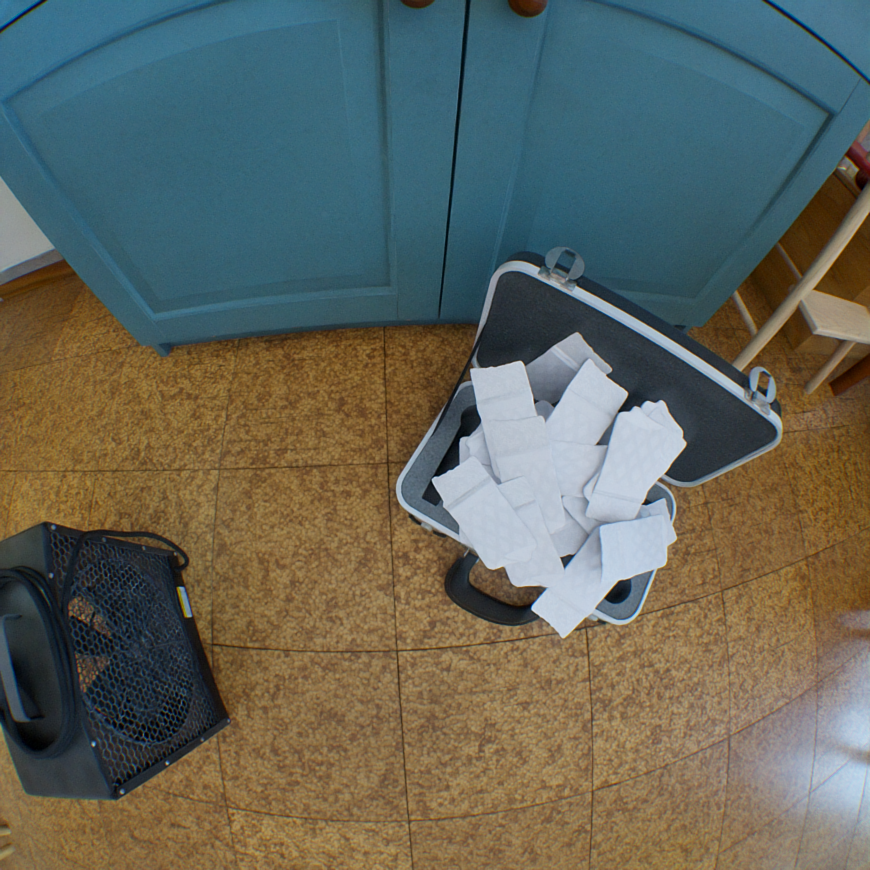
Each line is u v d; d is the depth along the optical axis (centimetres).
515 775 42.9
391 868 35.6
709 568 55.1
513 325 49.0
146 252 44.0
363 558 56.9
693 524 58.5
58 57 16.1
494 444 50.2
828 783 30.5
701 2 15.6
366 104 30.9
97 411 66.4
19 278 77.9
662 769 41.0
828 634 46.7
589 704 47.3
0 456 61.5
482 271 55.1
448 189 41.4
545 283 40.3
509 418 48.6
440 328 73.9
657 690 47.2
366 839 38.1
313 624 52.7
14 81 15.6
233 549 56.8
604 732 45.1
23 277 78.2
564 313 42.3
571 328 43.6
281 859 35.3
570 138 34.1
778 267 75.7
